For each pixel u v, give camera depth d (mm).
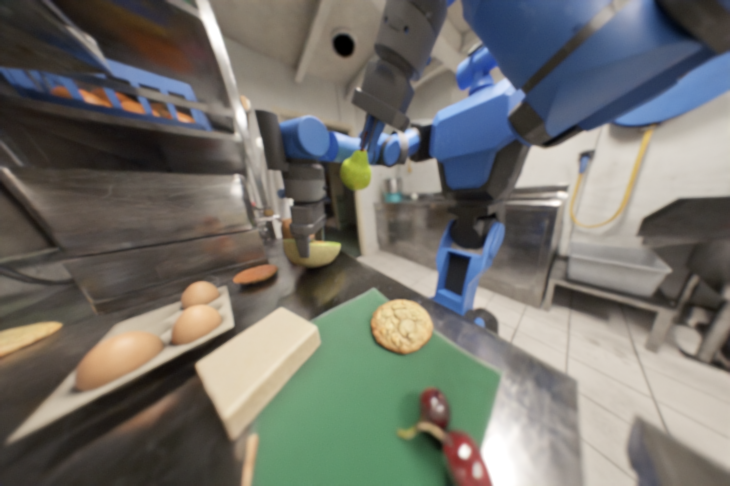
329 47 1565
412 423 141
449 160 516
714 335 956
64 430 176
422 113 2334
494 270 1482
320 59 1686
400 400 156
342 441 136
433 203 1788
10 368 255
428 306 271
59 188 298
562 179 1473
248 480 124
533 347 1059
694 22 162
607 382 895
